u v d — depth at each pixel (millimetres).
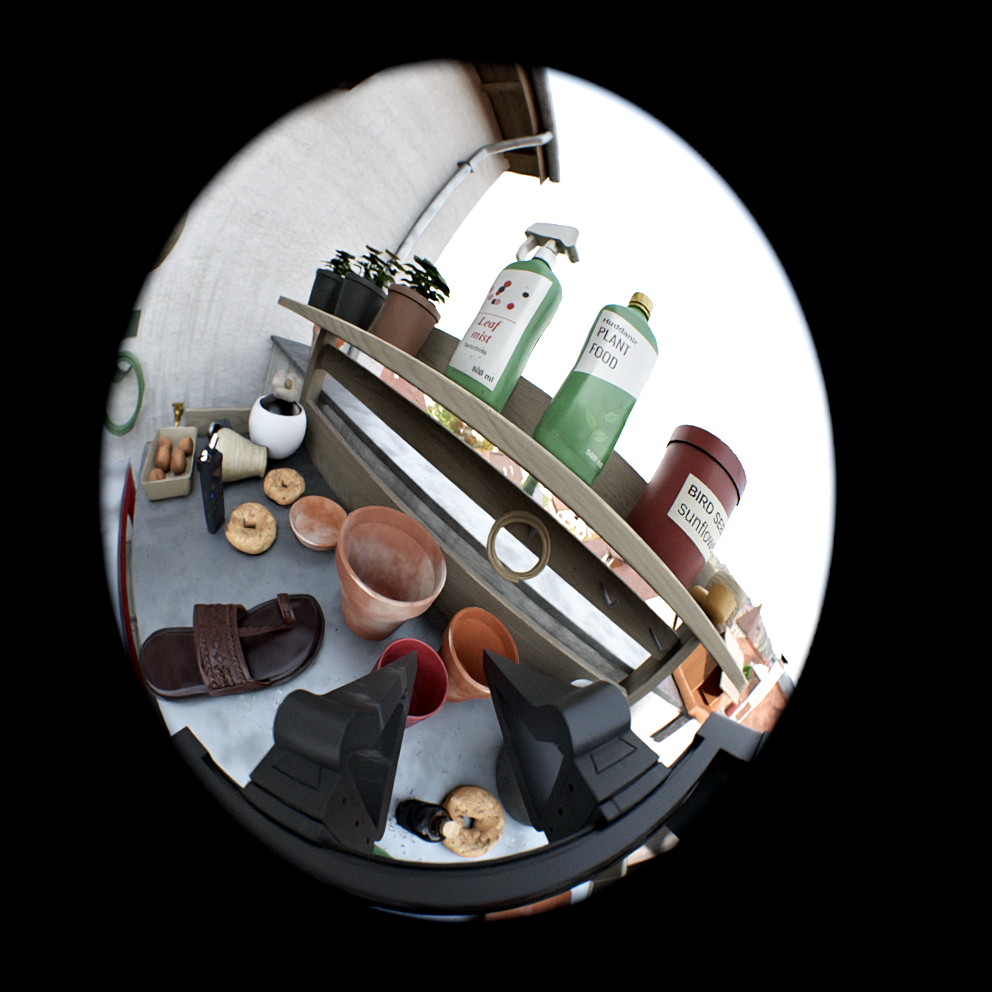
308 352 739
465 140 462
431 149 449
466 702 251
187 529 130
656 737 257
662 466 169
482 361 199
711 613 114
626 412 164
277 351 653
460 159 591
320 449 445
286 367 618
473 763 174
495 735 220
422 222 801
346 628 245
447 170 631
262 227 260
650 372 148
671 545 136
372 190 506
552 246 164
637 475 246
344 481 421
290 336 741
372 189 501
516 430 143
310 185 275
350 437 498
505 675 66
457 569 344
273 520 254
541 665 313
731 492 97
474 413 151
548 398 280
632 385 154
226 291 306
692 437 132
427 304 224
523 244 190
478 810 107
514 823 103
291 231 388
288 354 566
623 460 252
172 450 142
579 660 293
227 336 429
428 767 150
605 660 336
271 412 308
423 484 423
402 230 826
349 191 434
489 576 407
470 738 204
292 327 722
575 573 289
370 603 185
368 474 389
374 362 1377
